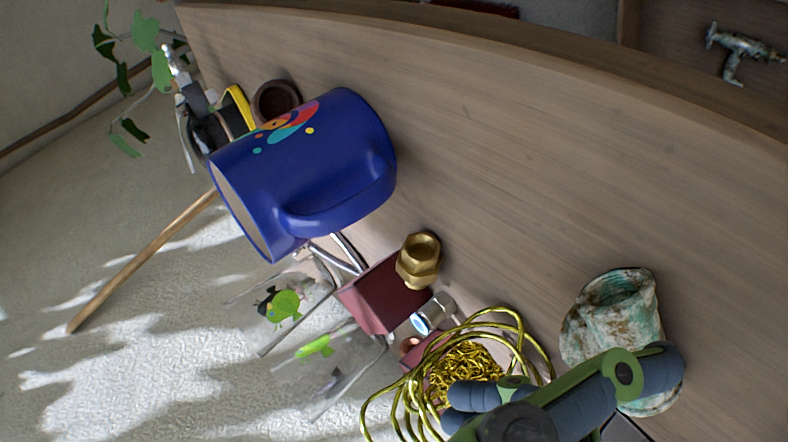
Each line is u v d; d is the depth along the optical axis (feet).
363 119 0.804
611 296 0.570
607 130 0.448
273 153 0.734
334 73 0.847
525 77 0.493
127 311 2.470
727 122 0.334
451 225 0.860
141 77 5.748
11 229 3.597
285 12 0.847
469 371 0.818
